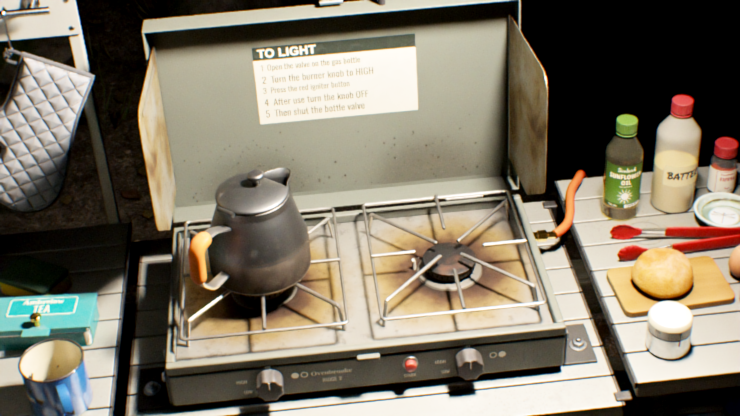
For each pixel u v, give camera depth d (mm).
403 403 1703
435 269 1791
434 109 1917
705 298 1776
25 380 1614
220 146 1914
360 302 1774
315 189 1972
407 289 1793
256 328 1738
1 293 1885
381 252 1870
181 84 1853
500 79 1901
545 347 1705
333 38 1838
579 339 1765
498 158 1975
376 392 1723
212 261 1734
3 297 1877
